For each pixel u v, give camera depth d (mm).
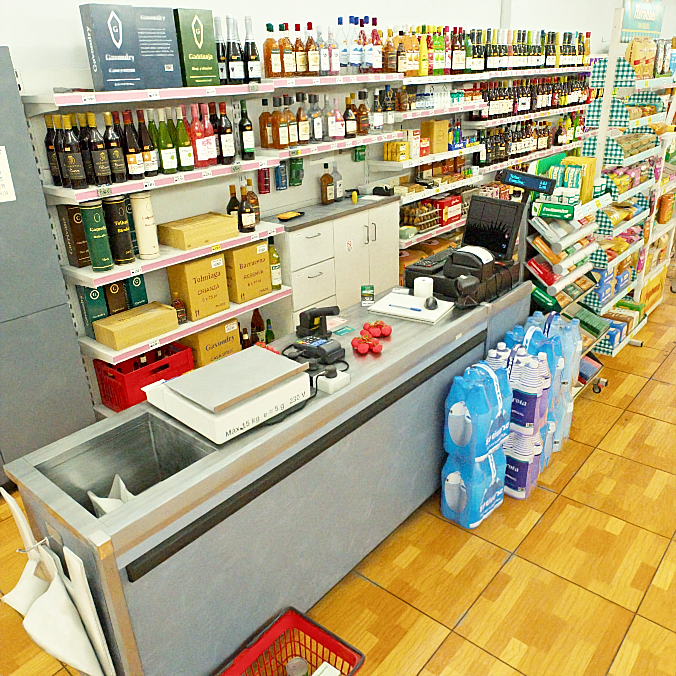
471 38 4648
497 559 2294
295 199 3971
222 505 1556
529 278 3075
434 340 2224
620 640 1954
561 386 2760
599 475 2738
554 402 2662
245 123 3182
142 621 1455
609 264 3272
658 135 3720
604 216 3195
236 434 1661
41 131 2670
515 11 5503
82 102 2460
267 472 1673
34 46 2638
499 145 5317
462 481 2381
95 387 3181
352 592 2174
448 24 4932
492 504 2499
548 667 1876
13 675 1918
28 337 2627
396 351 2153
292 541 1849
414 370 2157
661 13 3233
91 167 2661
